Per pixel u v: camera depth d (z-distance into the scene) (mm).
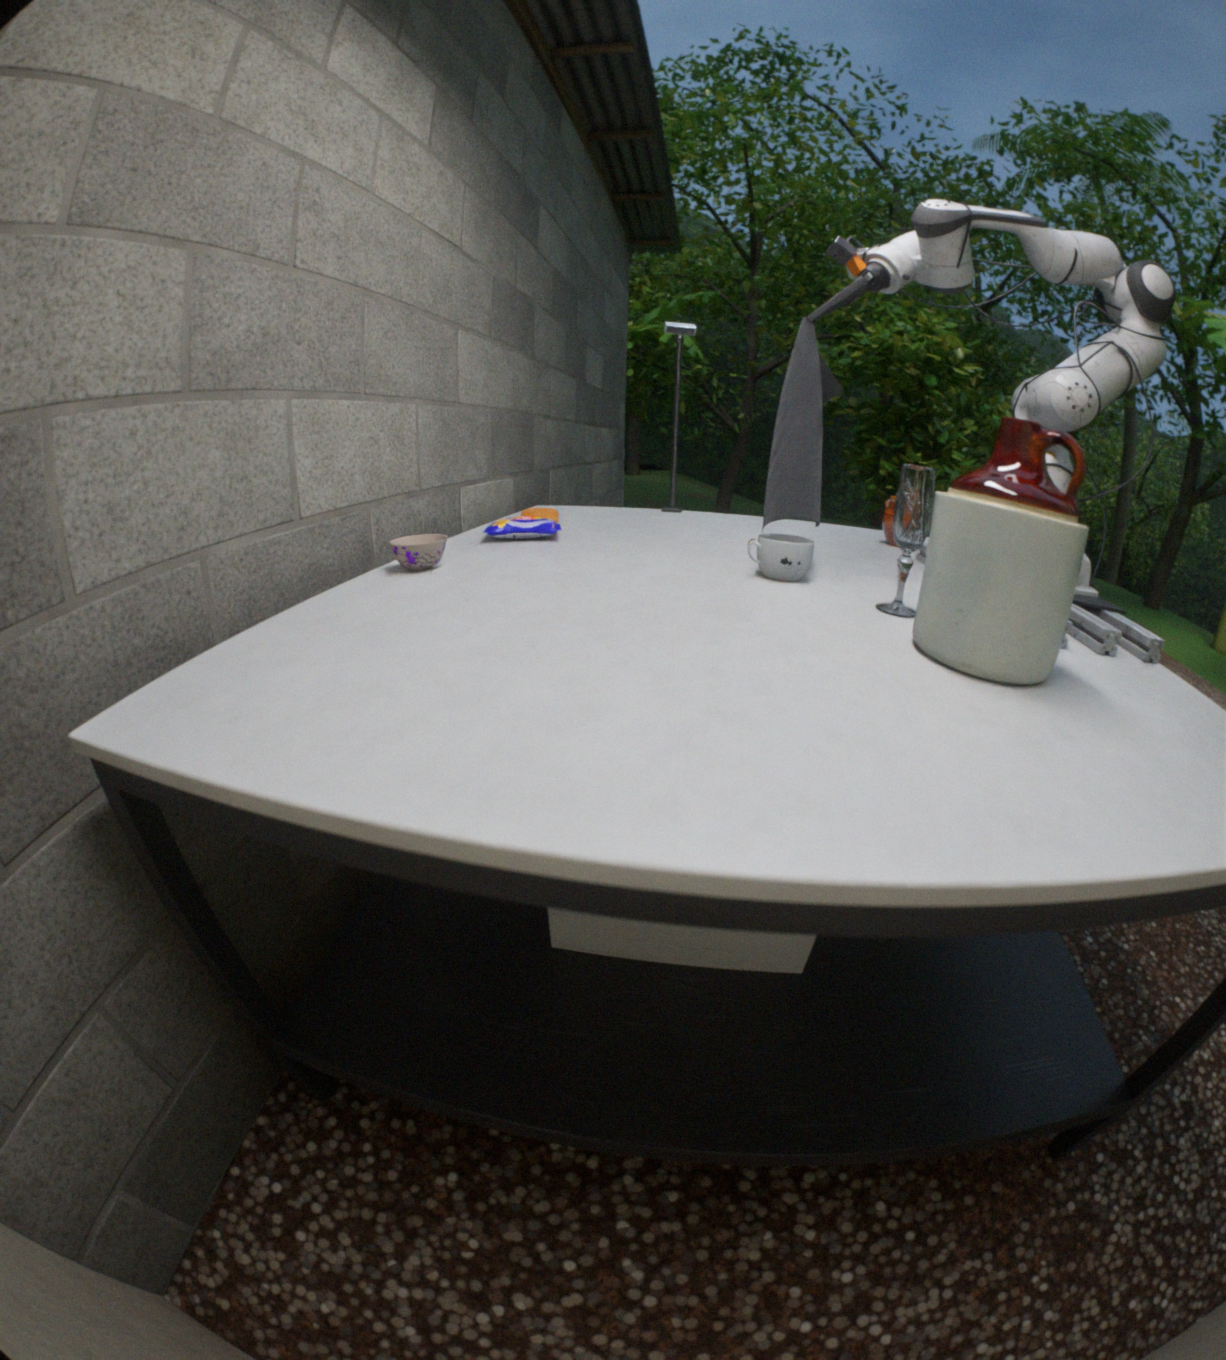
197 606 545
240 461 574
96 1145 269
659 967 721
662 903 289
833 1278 417
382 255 737
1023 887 242
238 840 638
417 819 289
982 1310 298
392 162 648
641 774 340
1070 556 419
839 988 676
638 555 962
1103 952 873
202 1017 519
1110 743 379
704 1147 475
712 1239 498
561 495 2185
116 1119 317
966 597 482
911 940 745
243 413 556
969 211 560
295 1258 378
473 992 663
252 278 483
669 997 674
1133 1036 656
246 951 633
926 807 309
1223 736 386
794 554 793
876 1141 458
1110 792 311
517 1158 610
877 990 666
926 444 4422
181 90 200
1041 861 255
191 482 499
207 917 464
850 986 677
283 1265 360
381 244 722
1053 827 282
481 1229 496
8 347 198
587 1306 401
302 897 783
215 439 520
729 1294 415
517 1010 643
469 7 560
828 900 260
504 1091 532
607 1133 491
